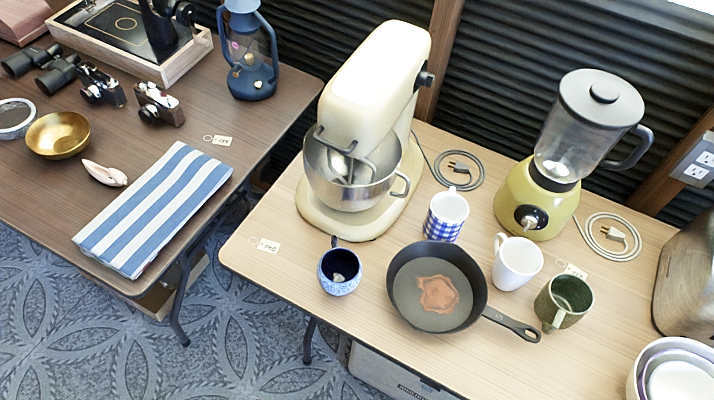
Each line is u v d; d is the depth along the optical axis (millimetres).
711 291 861
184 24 1243
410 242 1083
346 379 1624
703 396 888
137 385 1571
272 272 1019
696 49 966
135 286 981
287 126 1263
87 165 1123
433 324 970
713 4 897
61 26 1339
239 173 1164
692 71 995
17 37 1340
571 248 1101
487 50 1187
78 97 1275
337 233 1055
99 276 989
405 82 891
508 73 1203
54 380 1564
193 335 1677
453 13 1065
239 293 1777
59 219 1060
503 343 961
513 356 948
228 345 1665
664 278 1017
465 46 1209
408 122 1100
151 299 1738
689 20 933
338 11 1324
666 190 1117
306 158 1033
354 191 934
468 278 1031
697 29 942
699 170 996
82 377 1575
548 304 945
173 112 1191
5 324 1658
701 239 945
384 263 1048
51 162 1147
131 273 965
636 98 853
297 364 1643
